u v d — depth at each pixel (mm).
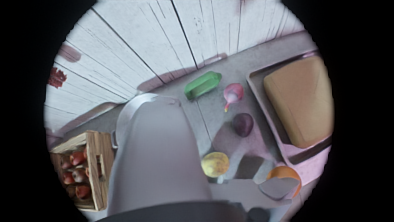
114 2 233
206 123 488
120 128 482
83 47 301
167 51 419
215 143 461
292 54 424
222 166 376
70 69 344
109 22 272
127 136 51
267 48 492
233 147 441
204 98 514
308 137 331
